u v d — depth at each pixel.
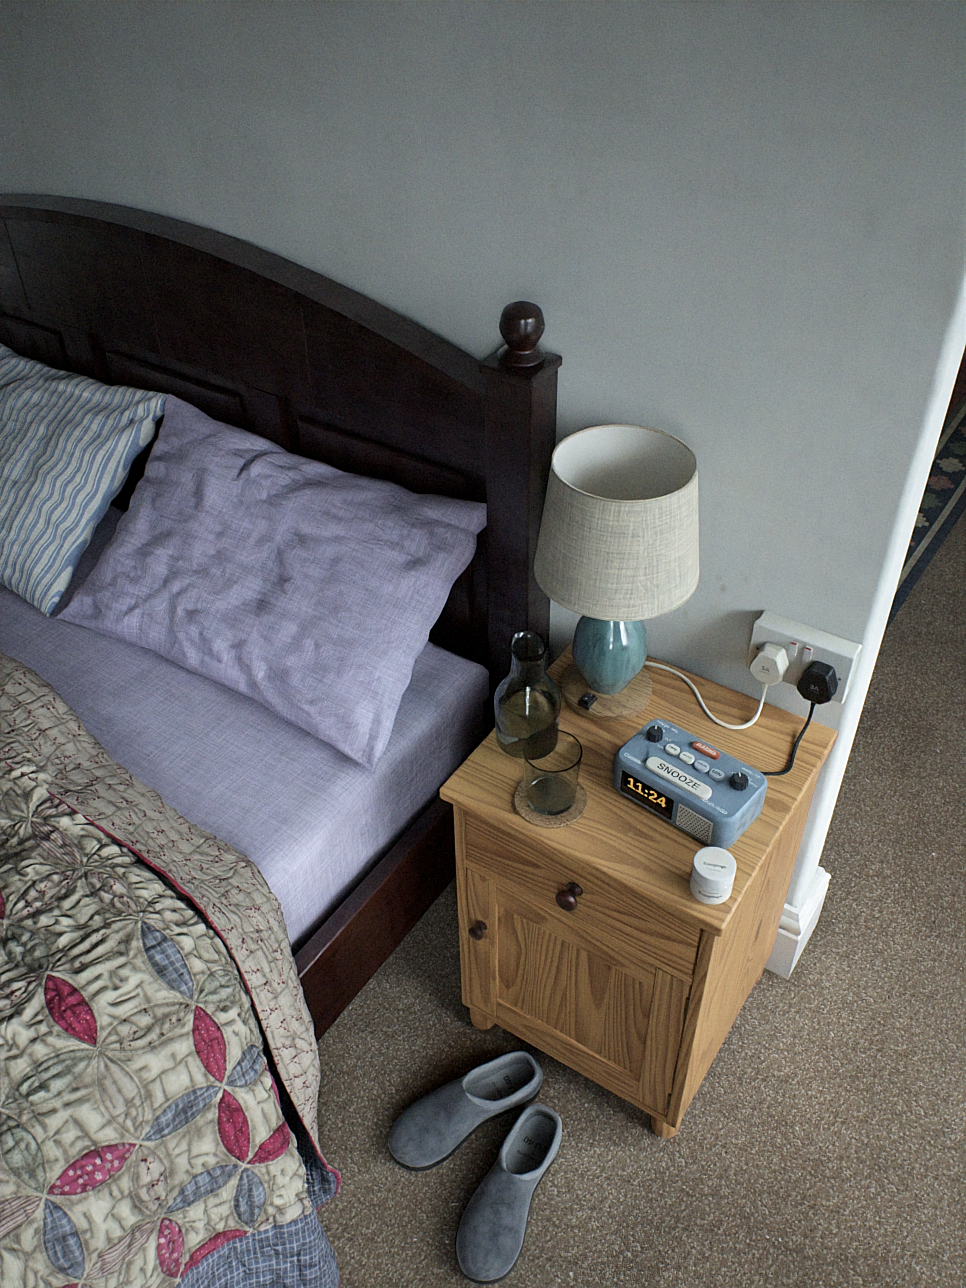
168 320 1.873
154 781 1.660
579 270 1.473
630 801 1.530
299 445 1.889
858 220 1.241
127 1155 1.242
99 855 1.399
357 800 1.651
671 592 1.458
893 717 2.523
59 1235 1.188
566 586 1.464
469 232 1.536
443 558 1.686
